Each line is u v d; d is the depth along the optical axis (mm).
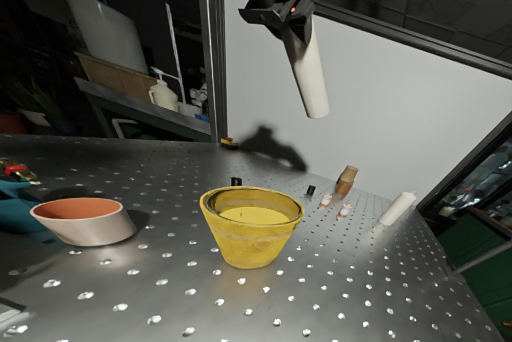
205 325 222
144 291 236
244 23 751
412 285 421
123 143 652
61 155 461
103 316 200
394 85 768
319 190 866
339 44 725
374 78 768
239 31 771
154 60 1542
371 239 569
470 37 1784
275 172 912
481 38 1747
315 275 355
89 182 399
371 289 368
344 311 301
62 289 211
